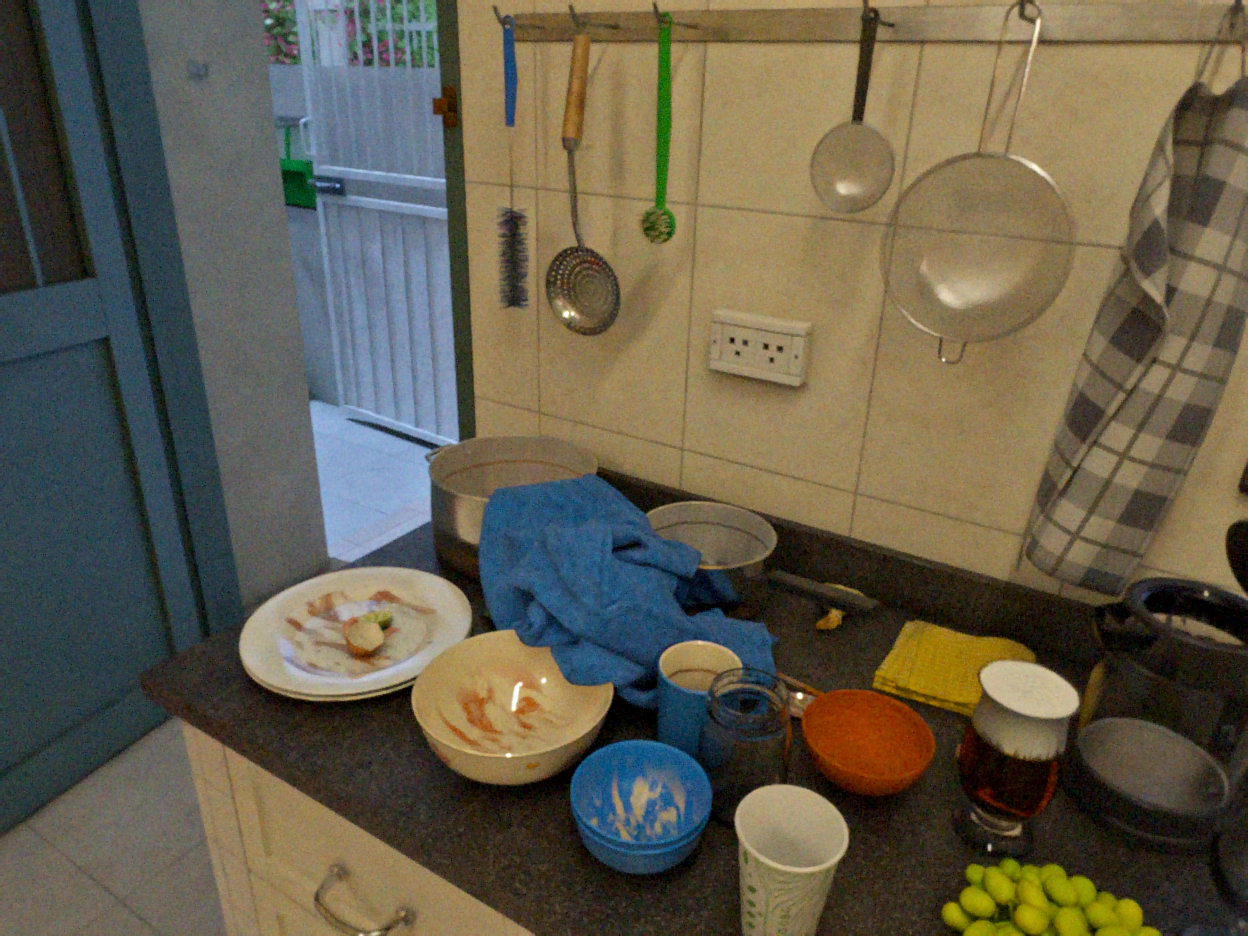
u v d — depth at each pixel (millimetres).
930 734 802
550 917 675
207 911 1647
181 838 1802
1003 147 888
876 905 693
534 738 847
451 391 3564
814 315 1053
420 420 3741
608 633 819
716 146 1049
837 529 1131
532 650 895
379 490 3360
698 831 683
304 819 926
